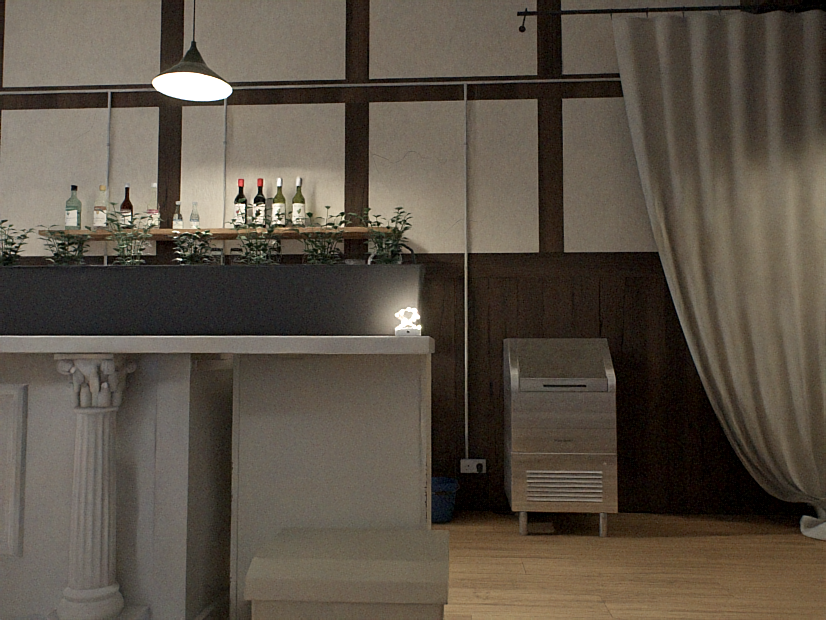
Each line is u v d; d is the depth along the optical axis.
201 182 4.266
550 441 3.491
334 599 1.568
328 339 1.642
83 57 4.359
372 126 4.219
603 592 2.683
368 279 1.730
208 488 1.974
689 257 3.770
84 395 1.710
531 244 4.120
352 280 1.732
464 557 3.135
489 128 4.174
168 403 1.824
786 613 2.471
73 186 4.142
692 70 3.848
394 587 1.562
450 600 2.595
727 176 3.824
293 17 4.288
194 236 1.837
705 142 3.799
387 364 1.977
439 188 4.173
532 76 4.173
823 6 3.828
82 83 4.349
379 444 1.966
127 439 1.837
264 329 1.744
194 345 1.662
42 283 1.768
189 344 1.663
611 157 4.119
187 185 4.271
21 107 4.362
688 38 3.863
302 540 1.795
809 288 3.761
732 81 3.823
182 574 1.796
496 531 3.586
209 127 4.283
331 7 4.277
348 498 1.963
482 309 4.117
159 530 1.806
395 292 1.728
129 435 1.838
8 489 1.841
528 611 2.487
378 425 1.969
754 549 3.268
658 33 3.858
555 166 4.134
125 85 4.328
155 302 1.756
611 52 4.154
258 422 1.991
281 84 4.266
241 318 1.746
